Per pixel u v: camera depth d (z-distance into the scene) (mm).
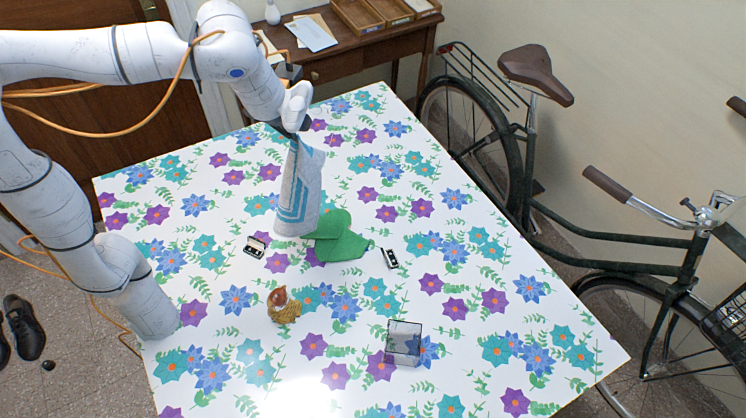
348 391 1016
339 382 1027
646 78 1475
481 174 2458
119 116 1843
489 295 1170
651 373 1493
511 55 1457
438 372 1049
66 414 1674
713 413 1739
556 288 1190
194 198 1316
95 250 761
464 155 2025
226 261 1198
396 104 1595
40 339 1807
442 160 1445
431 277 1195
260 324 1100
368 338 1090
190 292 1142
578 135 1816
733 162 1338
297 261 1207
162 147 2054
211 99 1977
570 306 1161
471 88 1759
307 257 1215
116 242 844
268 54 787
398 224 1291
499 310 1147
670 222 969
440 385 1032
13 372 1755
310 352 1064
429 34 1953
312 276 1182
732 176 1356
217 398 996
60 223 676
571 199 1988
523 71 1431
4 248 2000
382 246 1245
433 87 2003
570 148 1879
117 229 1243
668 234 1625
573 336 1114
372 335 1095
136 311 942
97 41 542
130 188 1328
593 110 1706
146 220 1265
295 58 1692
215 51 572
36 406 1686
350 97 1607
